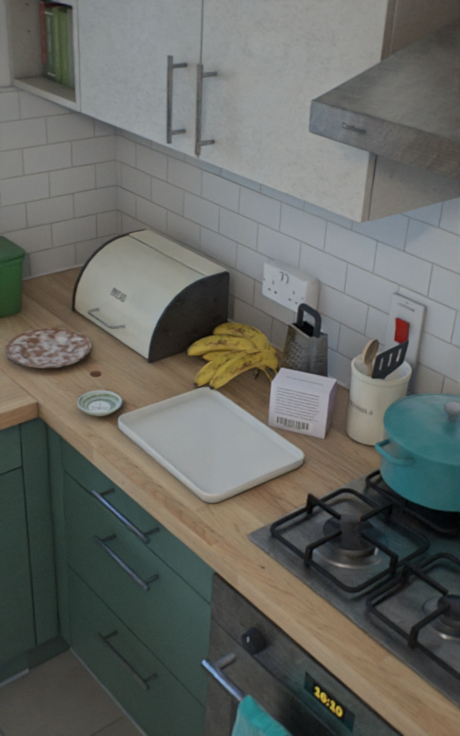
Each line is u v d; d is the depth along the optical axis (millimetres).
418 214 1797
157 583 1866
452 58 1208
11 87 2306
